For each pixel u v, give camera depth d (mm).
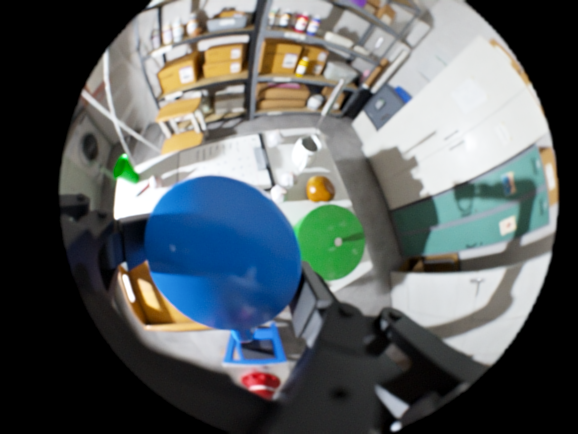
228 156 401
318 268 307
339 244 324
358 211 1406
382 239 1406
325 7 483
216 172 374
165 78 441
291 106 1407
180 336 457
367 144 1588
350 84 1311
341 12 540
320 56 926
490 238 445
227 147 409
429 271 1317
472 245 615
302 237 319
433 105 728
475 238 592
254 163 424
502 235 329
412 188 1186
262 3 252
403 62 1015
